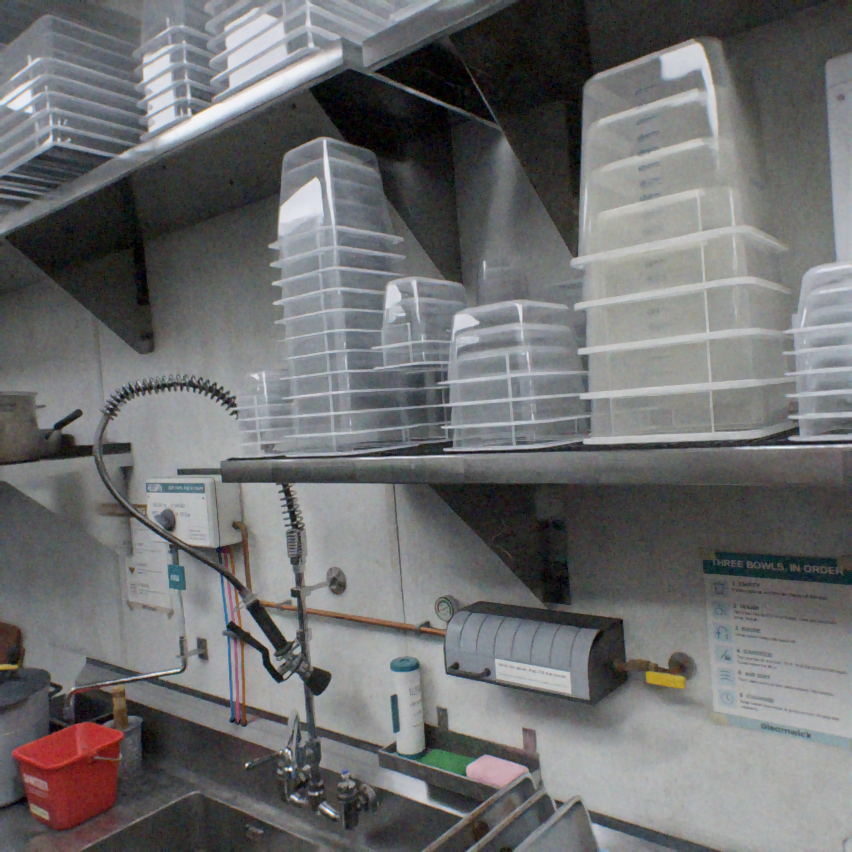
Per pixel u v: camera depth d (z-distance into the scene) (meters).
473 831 1.225
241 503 2.016
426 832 1.604
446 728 1.610
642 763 1.334
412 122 1.406
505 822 1.172
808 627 1.144
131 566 2.396
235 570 2.053
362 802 1.678
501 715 1.521
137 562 2.371
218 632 2.123
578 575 1.388
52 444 2.501
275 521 1.931
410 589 1.653
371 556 1.722
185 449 2.165
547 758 1.459
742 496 1.194
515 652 1.335
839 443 0.737
